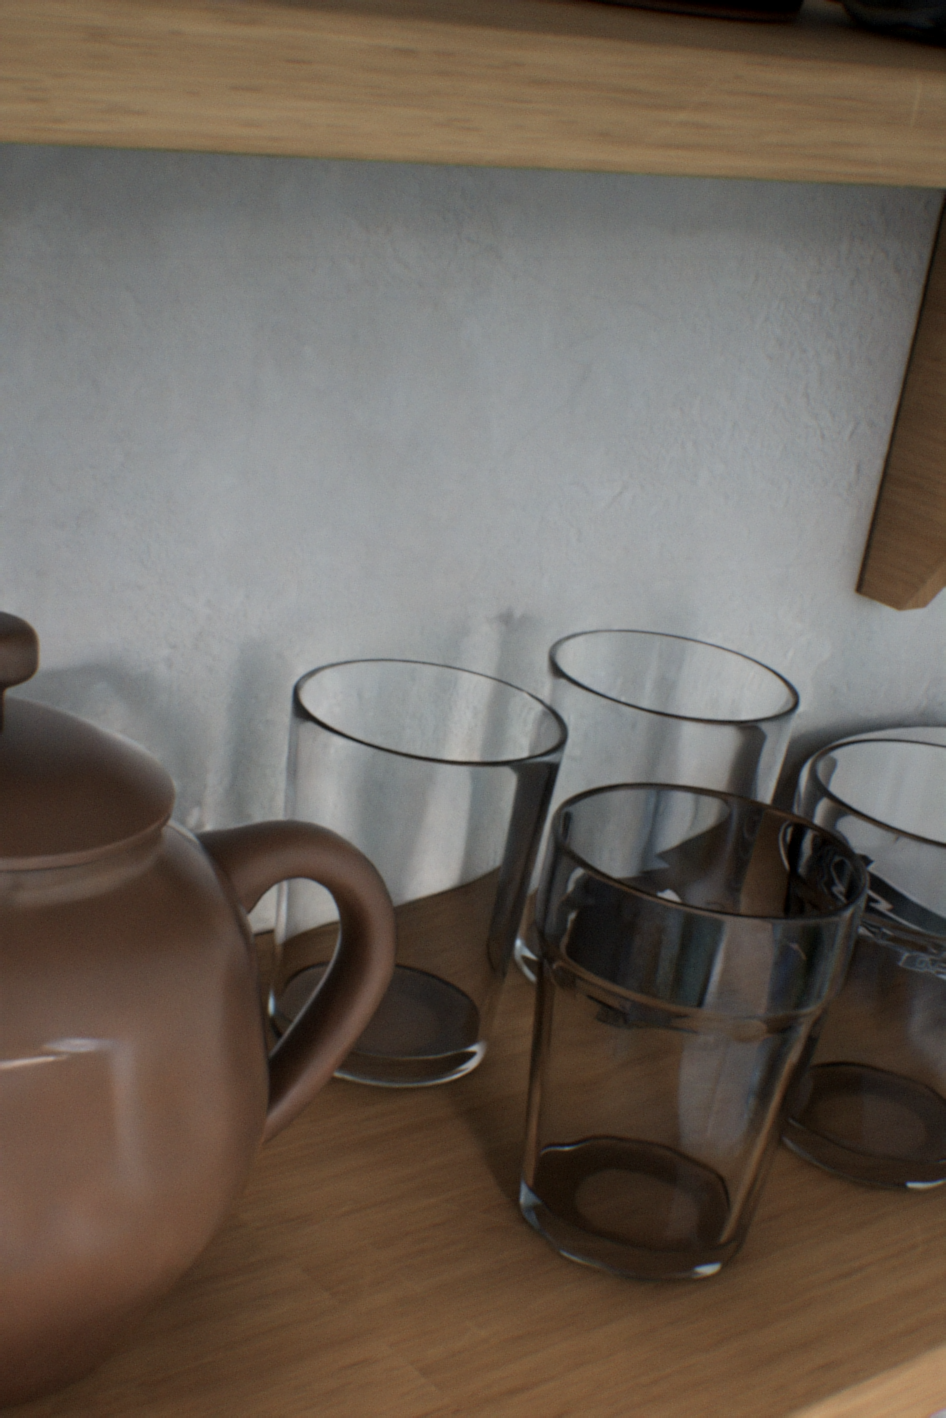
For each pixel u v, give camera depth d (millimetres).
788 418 773
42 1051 434
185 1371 504
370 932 529
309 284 628
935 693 885
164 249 595
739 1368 537
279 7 330
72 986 439
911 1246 597
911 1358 552
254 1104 482
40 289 576
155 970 451
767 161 400
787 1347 548
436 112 351
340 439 655
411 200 640
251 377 627
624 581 751
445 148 355
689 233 713
